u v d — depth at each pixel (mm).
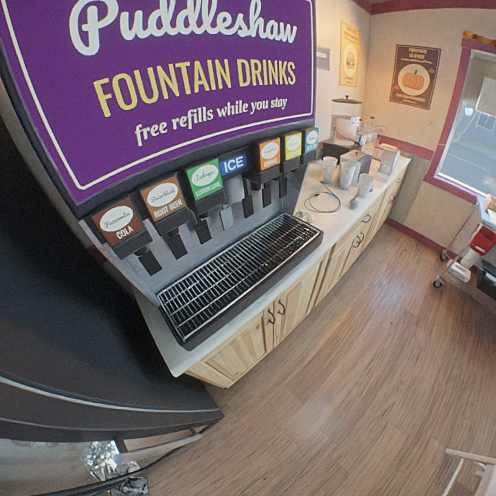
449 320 1176
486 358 841
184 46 205
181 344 456
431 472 480
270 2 219
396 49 1035
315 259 743
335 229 846
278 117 398
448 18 554
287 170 485
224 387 1049
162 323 591
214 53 237
